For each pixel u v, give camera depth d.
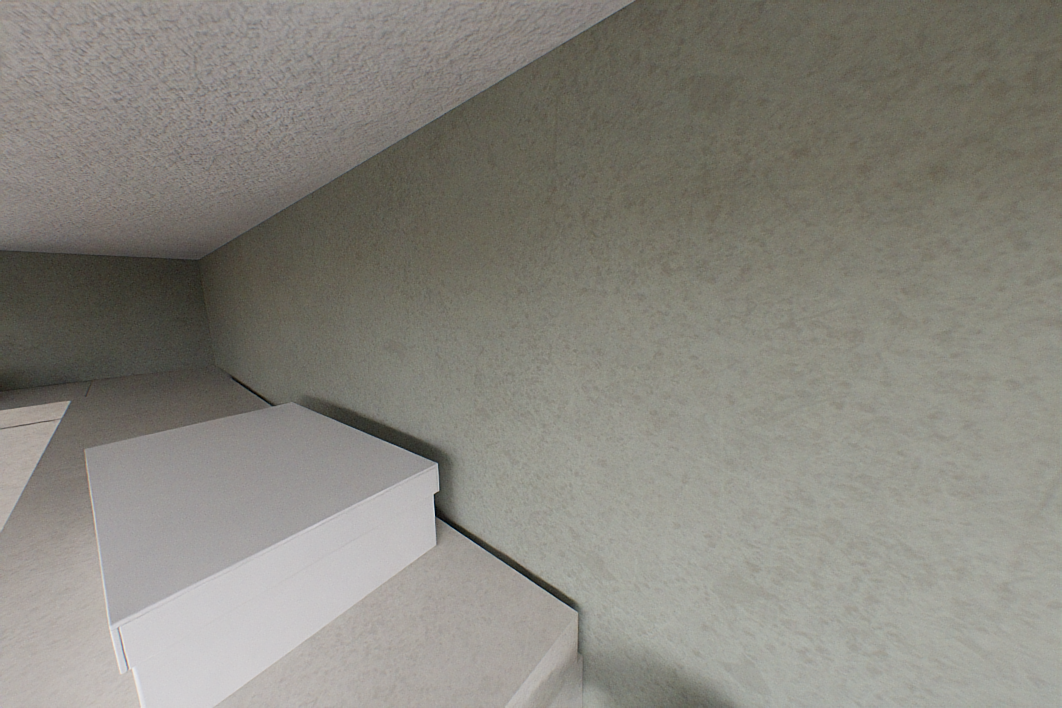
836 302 0.163
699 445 0.212
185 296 1.350
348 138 0.368
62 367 1.147
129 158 0.407
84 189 0.513
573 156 0.242
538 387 0.292
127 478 0.330
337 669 0.241
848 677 0.179
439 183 0.341
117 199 0.565
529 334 0.290
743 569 0.205
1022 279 0.129
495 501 0.349
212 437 0.426
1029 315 0.129
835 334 0.165
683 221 0.202
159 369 1.316
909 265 0.147
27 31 0.216
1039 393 0.130
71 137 0.354
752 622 0.206
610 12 0.211
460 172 0.319
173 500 0.291
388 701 0.221
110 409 0.852
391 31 0.223
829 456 0.172
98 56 0.239
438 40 0.231
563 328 0.267
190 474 0.335
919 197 0.142
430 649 0.253
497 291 0.308
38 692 0.230
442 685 0.229
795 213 0.168
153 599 0.194
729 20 0.175
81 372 1.177
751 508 0.198
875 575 0.167
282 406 0.546
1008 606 0.141
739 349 0.192
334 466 0.345
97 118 0.319
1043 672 0.138
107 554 0.230
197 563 0.220
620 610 0.267
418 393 0.418
